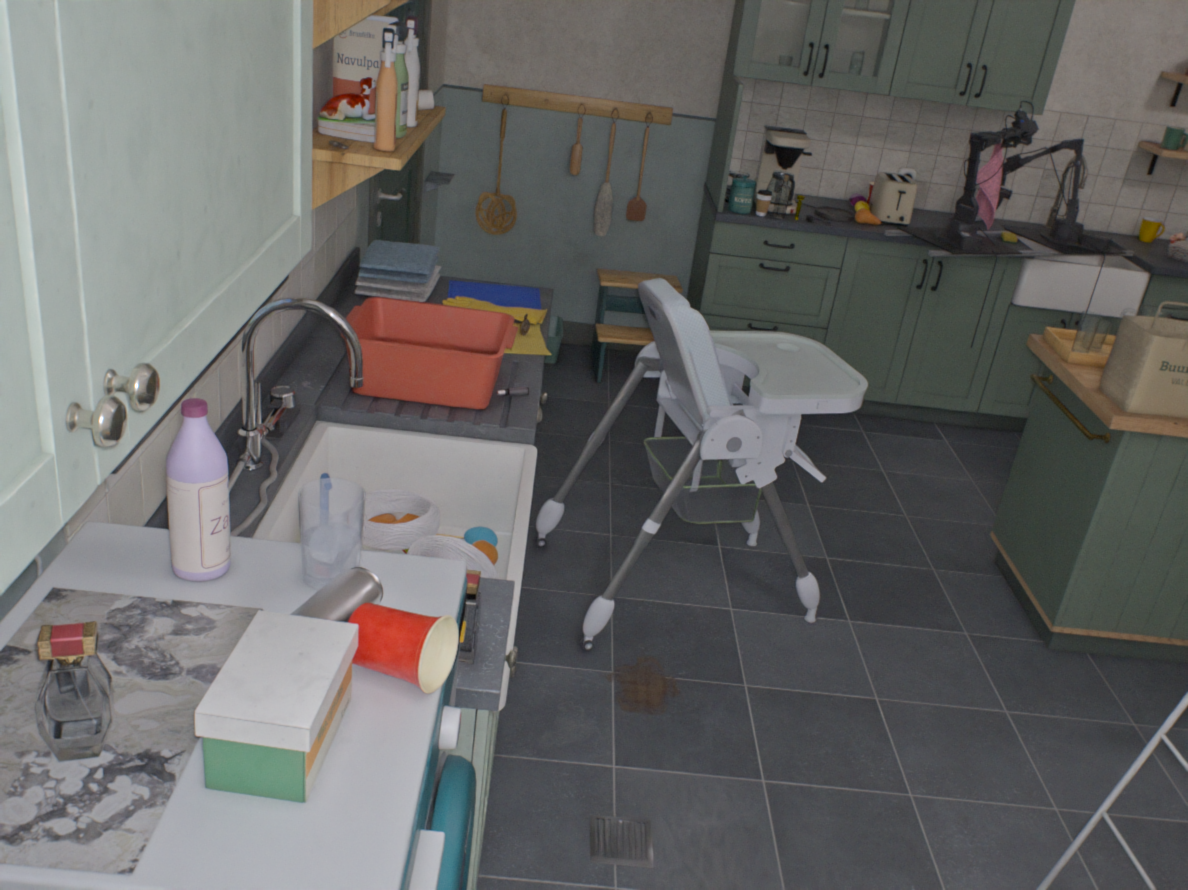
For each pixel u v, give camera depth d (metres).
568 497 4.148
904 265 4.878
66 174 0.665
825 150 5.212
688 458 3.106
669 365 3.346
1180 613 3.507
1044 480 3.701
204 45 0.902
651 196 5.320
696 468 3.269
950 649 3.536
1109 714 3.323
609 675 3.196
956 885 2.627
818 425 5.075
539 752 2.867
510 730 2.930
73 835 0.997
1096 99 5.113
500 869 2.502
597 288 5.525
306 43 1.196
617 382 5.251
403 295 3.162
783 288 4.927
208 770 1.060
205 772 1.061
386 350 2.474
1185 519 3.354
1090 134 5.175
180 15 0.842
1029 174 5.258
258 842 1.019
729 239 4.821
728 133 4.669
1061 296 4.908
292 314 2.677
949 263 4.874
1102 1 4.926
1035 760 3.084
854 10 4.660
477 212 5.304
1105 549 3.402
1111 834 2.851
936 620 3.683
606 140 5.203
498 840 2.579
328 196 2.605
